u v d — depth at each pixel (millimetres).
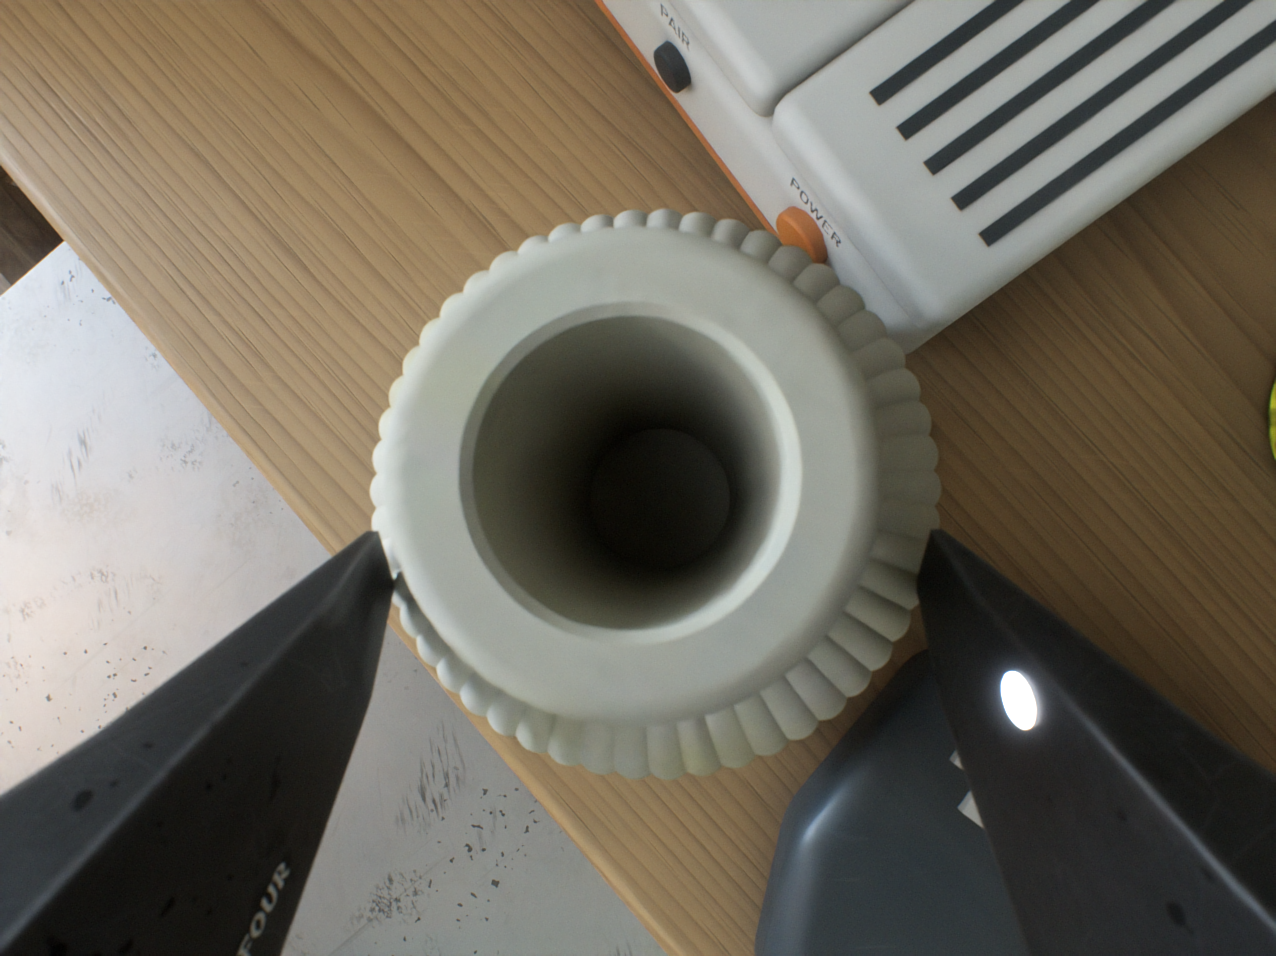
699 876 180
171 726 67
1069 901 71
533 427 88
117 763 63
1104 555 178
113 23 198
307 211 193
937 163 132
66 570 258
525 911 245
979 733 84
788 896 157
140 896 60
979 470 181
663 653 66
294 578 254
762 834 180
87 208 196
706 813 181
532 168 190
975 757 86
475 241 190
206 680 72
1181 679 176
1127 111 131
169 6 197
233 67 195
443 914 246
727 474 149
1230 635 176
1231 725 175
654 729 94
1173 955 58
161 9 197
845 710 180
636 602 90
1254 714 175
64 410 261
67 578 258
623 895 182
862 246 139
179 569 256
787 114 135
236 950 73
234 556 255
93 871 55
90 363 261
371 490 108
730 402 89
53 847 56
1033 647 75
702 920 180
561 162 190
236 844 71
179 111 196
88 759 63
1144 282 181
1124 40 132
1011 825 80
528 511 91
